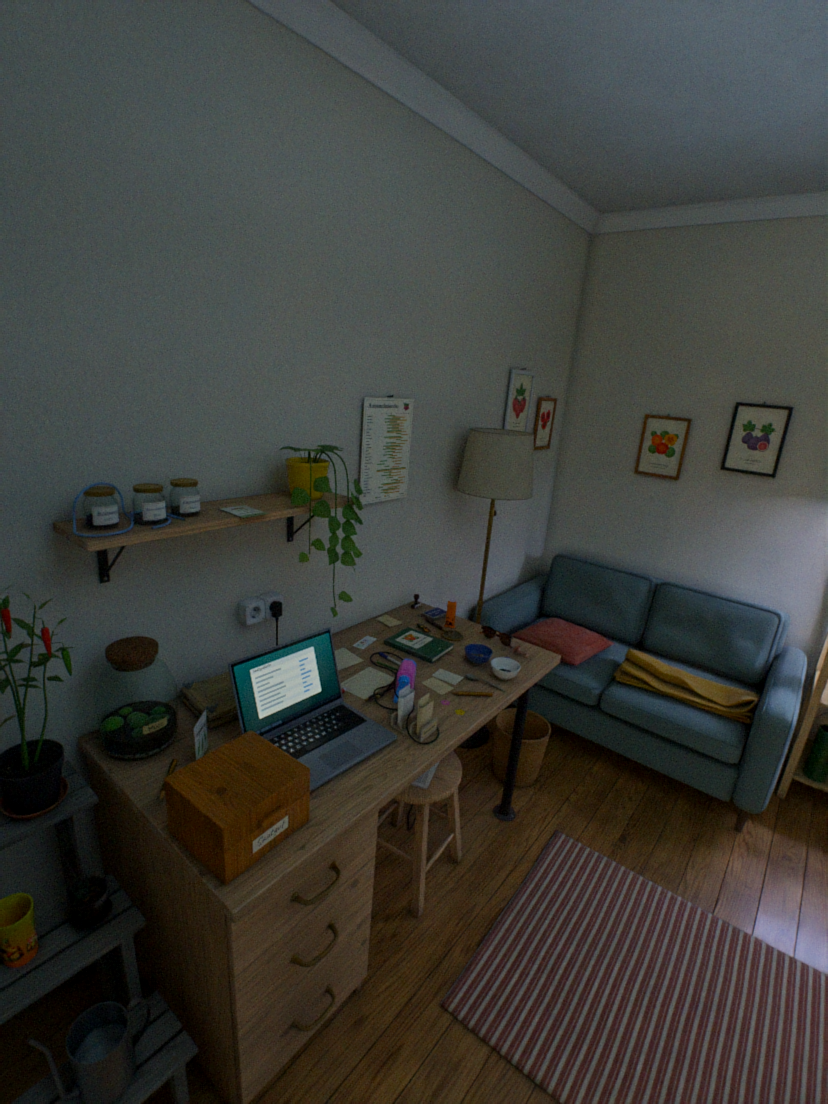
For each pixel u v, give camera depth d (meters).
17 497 1.125
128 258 1.175
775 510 2.560
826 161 1.902
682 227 2.577
